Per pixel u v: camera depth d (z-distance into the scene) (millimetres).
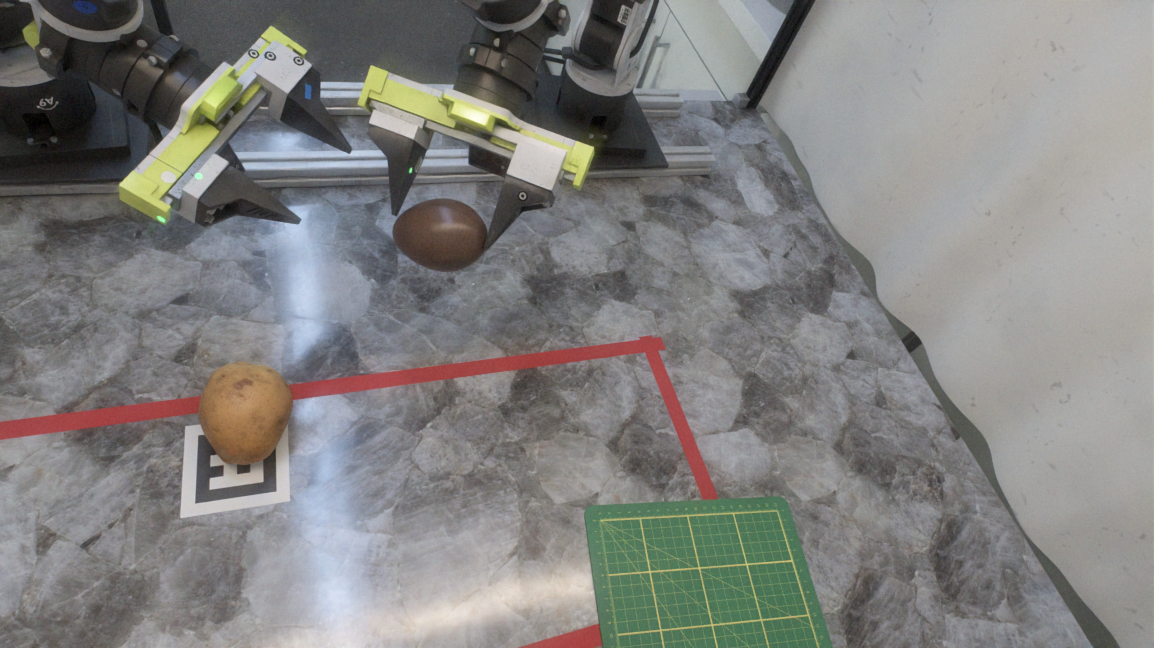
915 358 980
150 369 614
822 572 654
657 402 723
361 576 556
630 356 749
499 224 517
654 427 704
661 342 771
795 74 1028
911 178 847
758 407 751
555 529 617
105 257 668
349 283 718
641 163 890
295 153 765
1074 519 688
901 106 841
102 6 407
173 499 556
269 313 675
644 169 922
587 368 727
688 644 583
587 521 626
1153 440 617
